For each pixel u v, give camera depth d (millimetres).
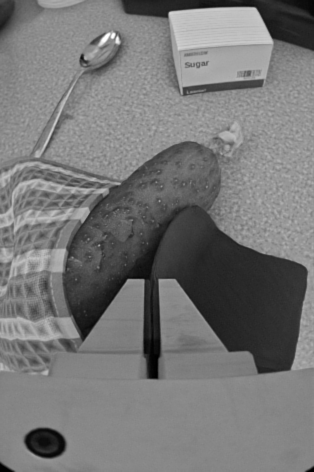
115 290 173
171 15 222
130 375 83
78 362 86
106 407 63
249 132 251
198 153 207
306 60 264
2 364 201
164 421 60
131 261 176
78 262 160
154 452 54
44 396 64
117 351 94
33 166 233
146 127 258
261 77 247
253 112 255
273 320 207
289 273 214
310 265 224
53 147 261
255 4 236
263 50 217
